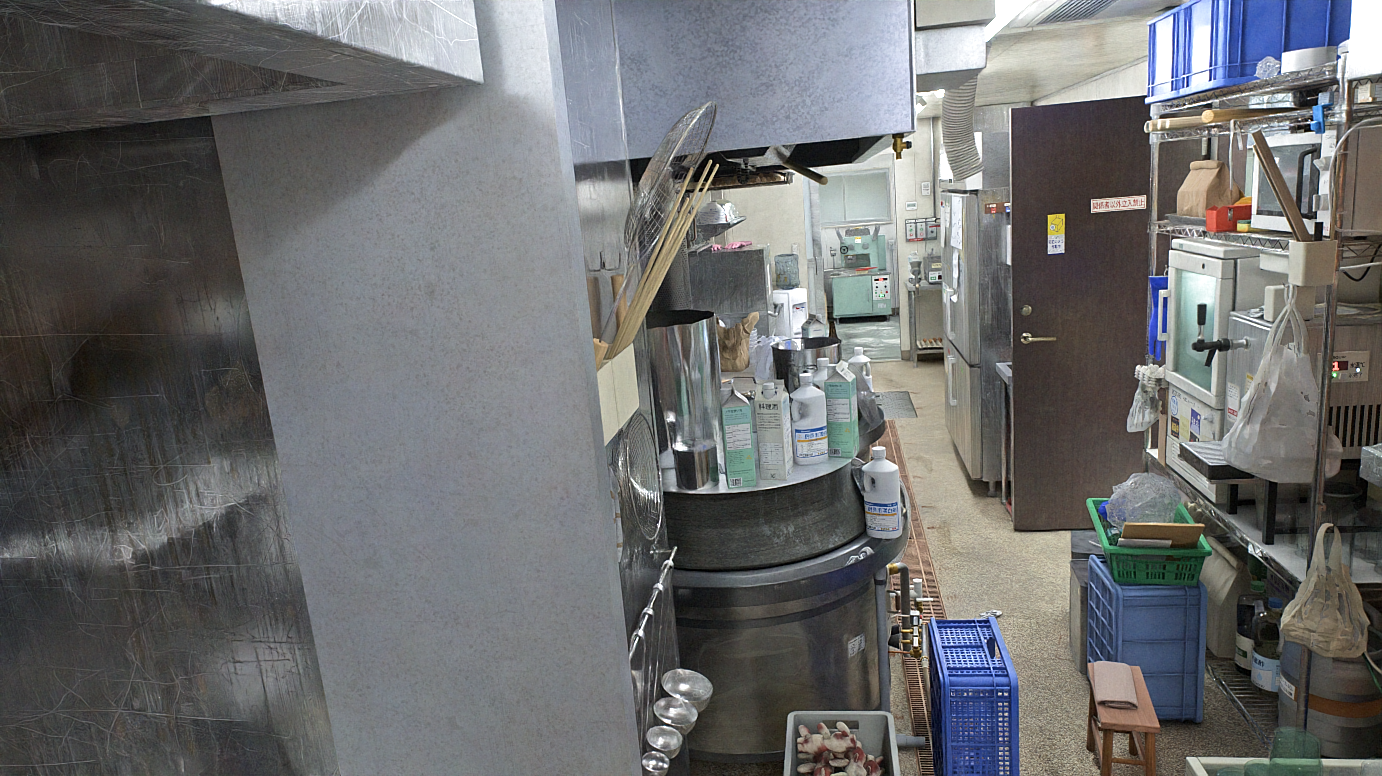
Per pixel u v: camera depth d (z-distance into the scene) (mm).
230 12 339
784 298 8553
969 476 5401
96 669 836
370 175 634
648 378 1920
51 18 322
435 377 662
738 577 2592
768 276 6278
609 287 1630
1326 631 2247
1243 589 2962
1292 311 2440
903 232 8683
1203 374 3094
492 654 710
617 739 711
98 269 739
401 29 474
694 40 1768
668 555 2026
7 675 853
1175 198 4049
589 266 1505
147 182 714
